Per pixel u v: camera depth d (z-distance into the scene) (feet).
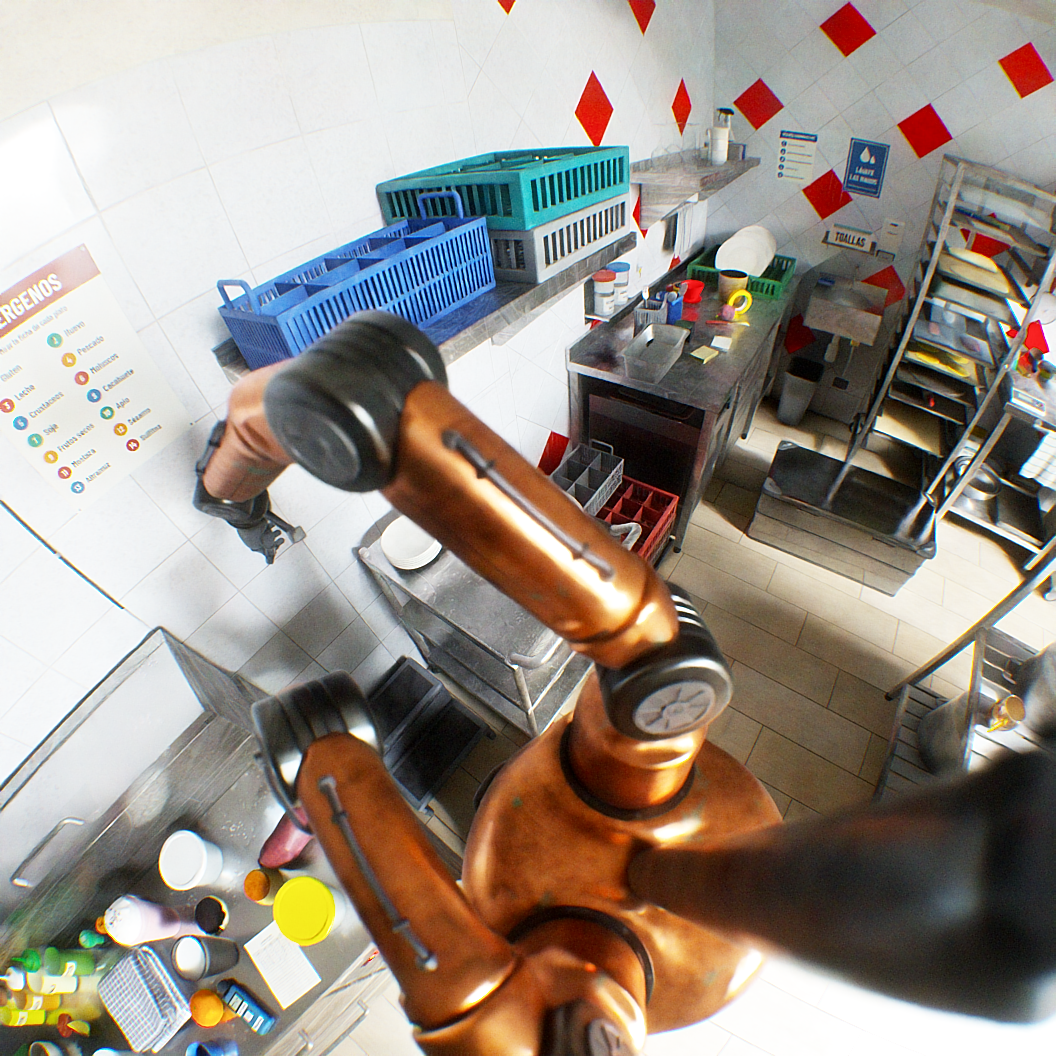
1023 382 4.189
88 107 1.255
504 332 4.223
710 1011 0.919
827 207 5.918
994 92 2.865
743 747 4.815
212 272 2.199
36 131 1.133
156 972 1.734
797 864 0.287
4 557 1.815
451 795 4.998
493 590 3.549
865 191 5.304
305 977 1.843
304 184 2.344
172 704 2.308
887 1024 2.358
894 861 0.176
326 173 2.409
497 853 1.326
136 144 1.536
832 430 8.192
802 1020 2.712
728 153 5.592
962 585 5.468
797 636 5.596
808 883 0.254
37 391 1.702
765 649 5.572
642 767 1.182
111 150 1.460
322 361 0.733
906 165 4.582
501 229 2.351
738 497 7.400
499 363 4.651
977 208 4.201
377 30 2.063
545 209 2.292
